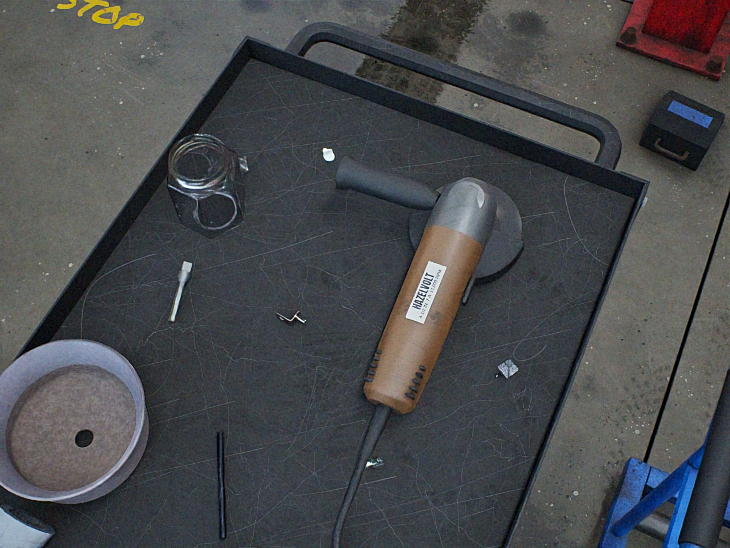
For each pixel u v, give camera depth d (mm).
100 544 751
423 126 974
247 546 750
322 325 854
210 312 862
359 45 1026
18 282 1863
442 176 940
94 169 2008
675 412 1707
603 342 1782
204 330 852
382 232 906
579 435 1686
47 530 735
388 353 772
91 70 2159
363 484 776
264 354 839
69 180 1994
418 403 813
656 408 1711
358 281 878
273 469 783
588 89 2114
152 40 2206
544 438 796
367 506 766
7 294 1849
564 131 2051
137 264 889
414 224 881
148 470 784
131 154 2029
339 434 799
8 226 1934
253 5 2263
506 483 775
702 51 2146
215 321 857
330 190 932
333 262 889
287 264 888
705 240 1901
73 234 1922
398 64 1021
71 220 1940
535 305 863
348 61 2164
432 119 971
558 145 2031
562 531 1596
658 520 1480
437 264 791
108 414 800
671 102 1942
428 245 806
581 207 919
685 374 1746
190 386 823
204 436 799
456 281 793
